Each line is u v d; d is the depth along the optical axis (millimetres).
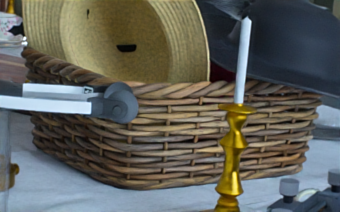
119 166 1424
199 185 1486
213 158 1480
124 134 1401
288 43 1483
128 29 1623
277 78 1415
